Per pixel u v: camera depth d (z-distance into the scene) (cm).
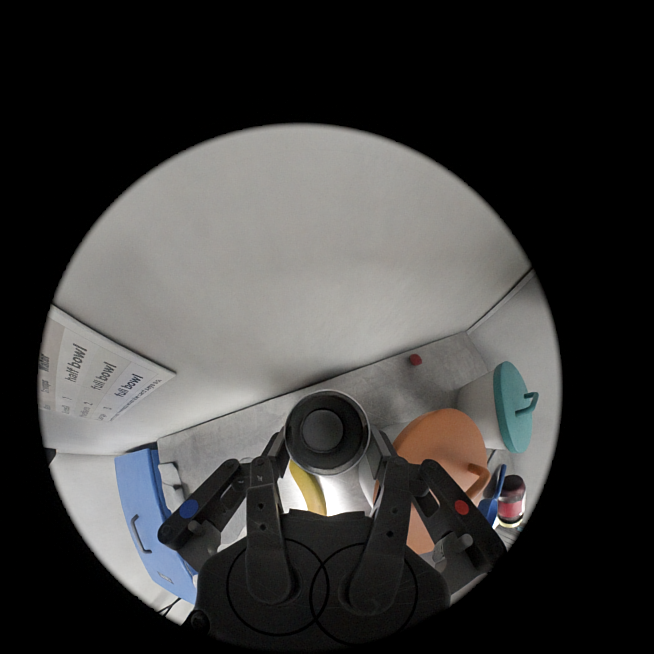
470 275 6.1
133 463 24.3
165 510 21.1
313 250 5.1
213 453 23.4
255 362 13.3
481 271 5.2
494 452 12.7
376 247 5.2
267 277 6.0
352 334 13.8
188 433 25.4
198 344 8.4
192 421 23.4
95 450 16.9
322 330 11.9
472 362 20.3
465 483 7.0
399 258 5.8
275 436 10.3
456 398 19.3
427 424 9.9
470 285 7.6
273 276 6.1
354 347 16.8
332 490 19.1
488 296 9.2
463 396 17.3
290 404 24.2
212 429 24.8
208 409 20.5
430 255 5.2
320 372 21.3
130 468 23.9
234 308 7.1
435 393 20.6
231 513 5.6
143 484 21.9
